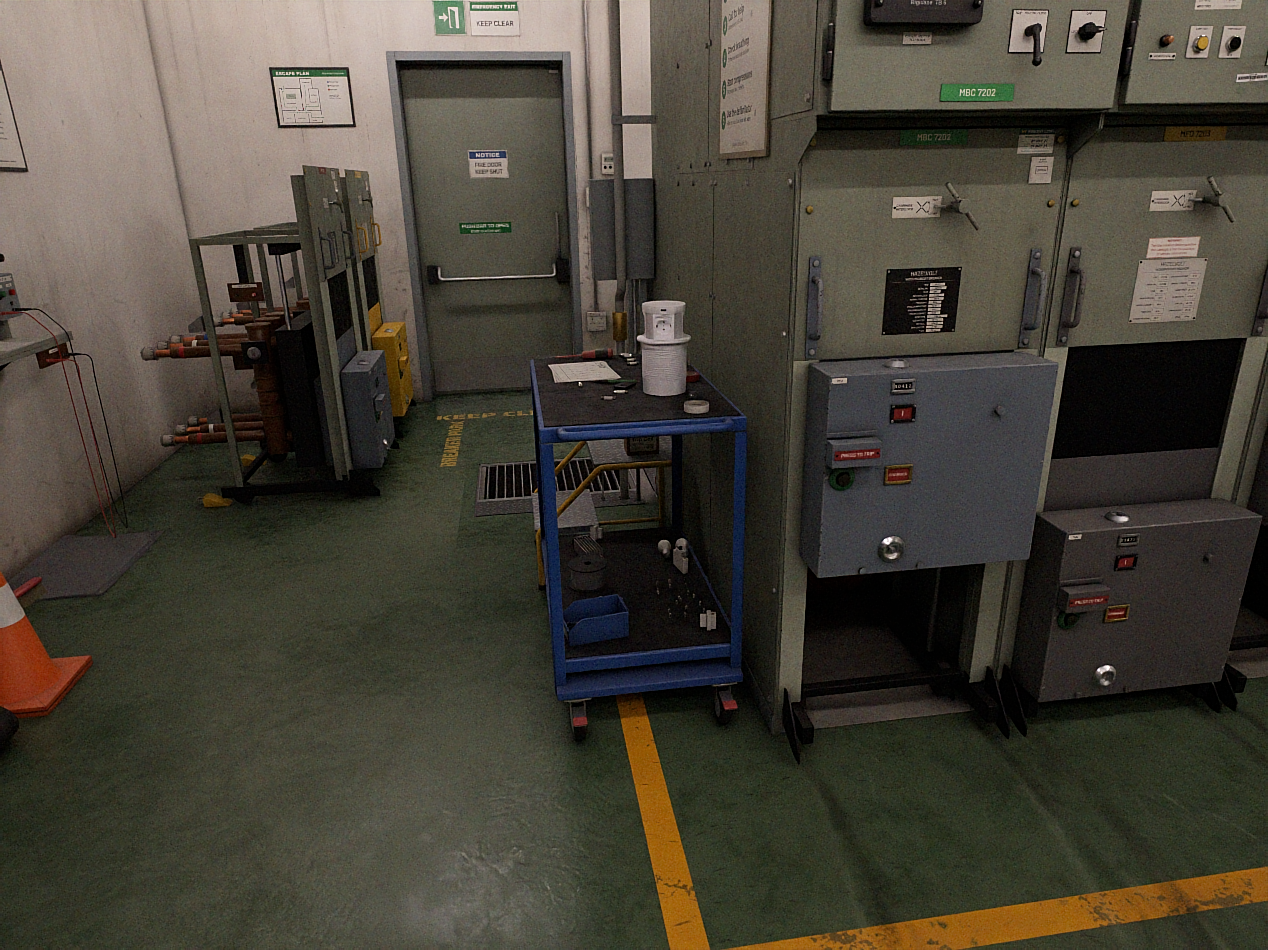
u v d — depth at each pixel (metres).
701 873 1.741
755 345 2.077
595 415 2.005
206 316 3.524
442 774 2.050
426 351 5.505
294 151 4.990
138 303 4.316
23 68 3.418
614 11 3.061
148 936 1.620
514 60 5.006
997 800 1.928
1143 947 1.555
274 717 2.285
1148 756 2.063
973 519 1.882
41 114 3.528
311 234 3.480
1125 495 2.090
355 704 2.335
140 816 1.932
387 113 4.999
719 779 2.013
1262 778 1.980
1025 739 2.134
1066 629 2.028
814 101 1.581
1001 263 1.829
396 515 3.674
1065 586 1.984
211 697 2.381
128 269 4.230
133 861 1.803
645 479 4.072
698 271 2.654
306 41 4.811
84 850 1.836
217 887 1.731
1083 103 1.616
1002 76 1.575
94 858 1.813
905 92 1.557
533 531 3.475
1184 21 1.593
